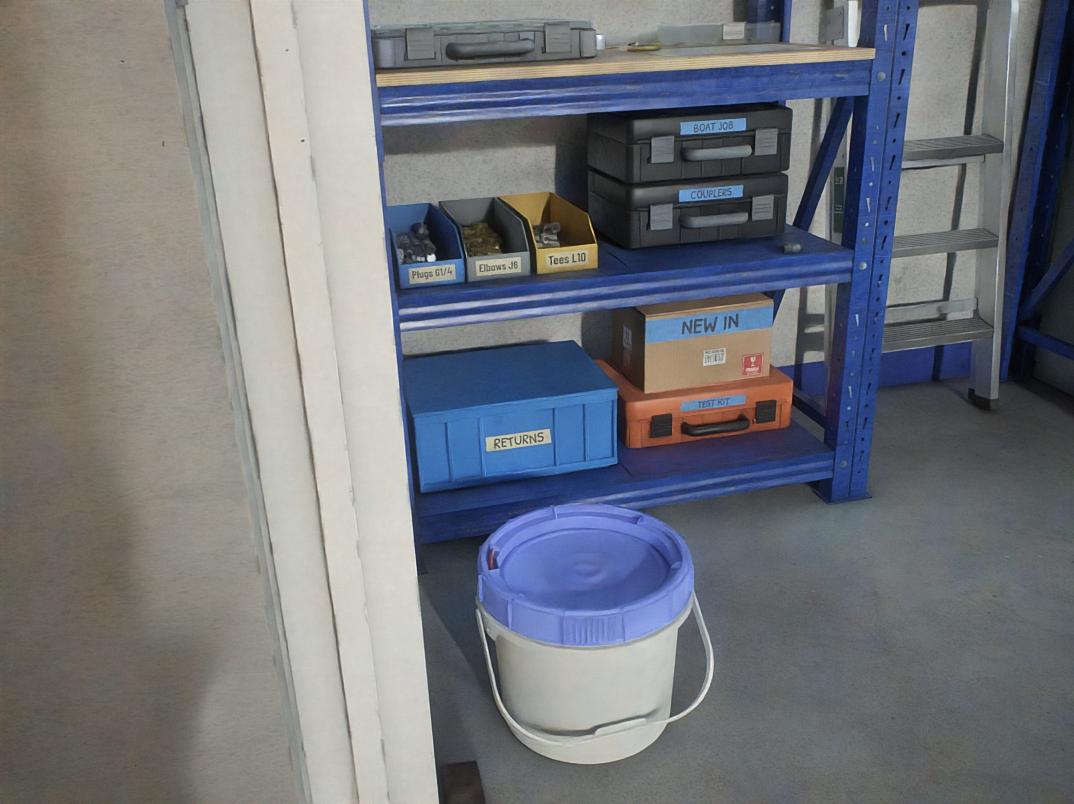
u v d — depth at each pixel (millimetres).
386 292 765
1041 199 2515
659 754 1389
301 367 757
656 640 1292
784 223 1939
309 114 702
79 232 656
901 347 2334
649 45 1813
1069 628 1627
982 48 2337
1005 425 2376
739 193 1888
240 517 755
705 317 2013
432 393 1897
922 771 1343
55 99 624
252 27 672
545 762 1382
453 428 1846
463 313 1687
